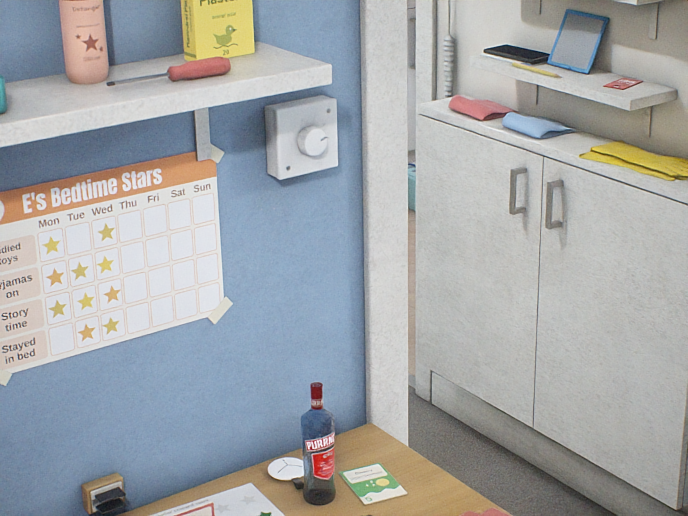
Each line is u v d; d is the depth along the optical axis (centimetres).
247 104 152.5
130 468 158.1
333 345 171.3
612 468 272.6
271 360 165.9
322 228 164.4
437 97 315.3
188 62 133.6
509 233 282.7
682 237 241.7
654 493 263.8
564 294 272.5
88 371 150.6
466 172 290.2
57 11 135.5
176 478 162.6
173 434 160.4
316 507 157.5
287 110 152.4
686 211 239.4
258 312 162.5
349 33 158.0
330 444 155.4
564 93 278.8
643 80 259.5
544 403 286.2
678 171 246.8
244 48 144.0
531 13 281.5
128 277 149.8
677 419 253.6
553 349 279.5
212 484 162.8
